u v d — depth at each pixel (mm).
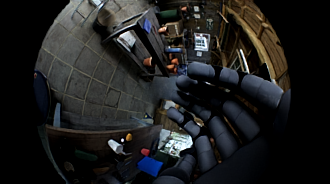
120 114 1523
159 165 895
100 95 1055
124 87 1553
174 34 2562
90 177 156
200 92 63
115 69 1261
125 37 926
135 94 1927
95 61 861
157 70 2855
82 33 485
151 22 707
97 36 738
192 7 1493
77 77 642
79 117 568
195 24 2183
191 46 3446
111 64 1157
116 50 1171
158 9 1656
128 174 627
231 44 1895
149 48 919
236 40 1336
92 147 316
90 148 299
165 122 3024
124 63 1431
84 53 651
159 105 3530
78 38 465
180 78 65
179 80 65
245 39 905
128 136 649
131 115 1869
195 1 1186
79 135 246
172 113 79
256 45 442
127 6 915
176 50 1105
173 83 5336
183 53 3426
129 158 686
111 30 917
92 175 183
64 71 429
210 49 3154
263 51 350
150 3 1396
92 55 783
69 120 431
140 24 568
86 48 652
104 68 1045
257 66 720
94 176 185
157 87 3073
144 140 993
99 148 368
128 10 1000
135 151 801
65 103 489
